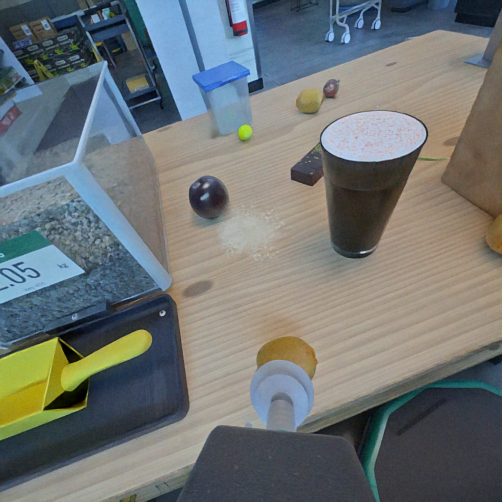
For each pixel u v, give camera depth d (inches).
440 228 12.91
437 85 21.75
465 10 113.63
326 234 14.19
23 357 10.79
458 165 13.52
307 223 14.99
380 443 25.95
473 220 12.81
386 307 11.01
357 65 27.89
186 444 9.39
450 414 26.20
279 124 23.20
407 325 10.38
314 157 17.49
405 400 27.71
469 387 27.27
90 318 12.74
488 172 12.20
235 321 12.05
